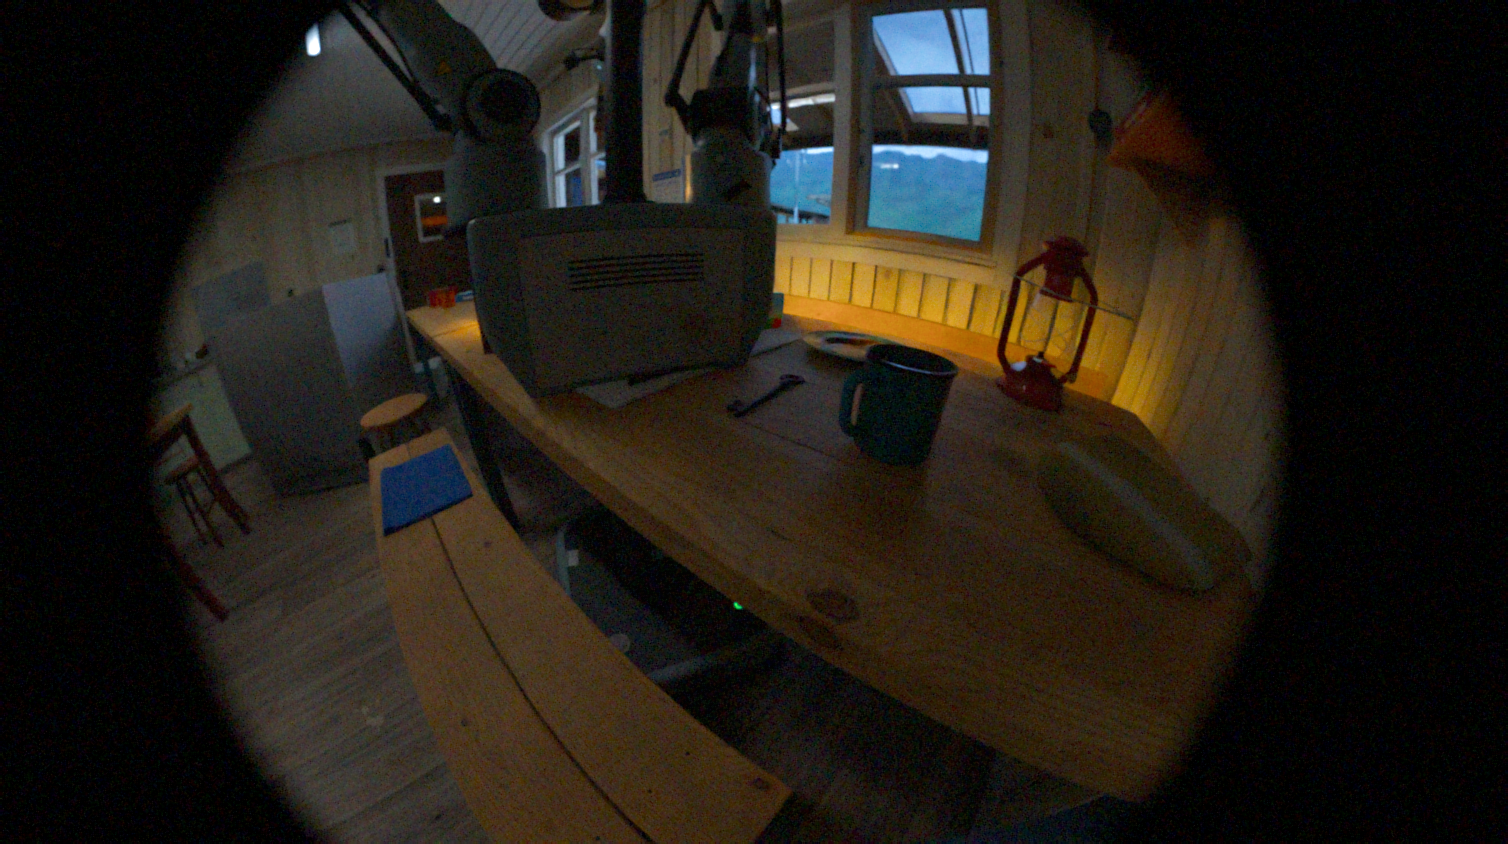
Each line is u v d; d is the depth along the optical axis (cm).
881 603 17.6
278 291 153.3
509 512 115.5
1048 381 40.7
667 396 42.1
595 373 43.7
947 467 29.2
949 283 94.1
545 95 177.4
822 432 34.7
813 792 52.5
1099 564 17.3
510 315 36.2
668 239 39.4
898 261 101.1
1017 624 15.0
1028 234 71.4
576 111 168.4
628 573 73.1
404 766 44.8
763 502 25.5
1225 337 23.4
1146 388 50.5
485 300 34.2
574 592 72.5
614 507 28.7
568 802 25.0
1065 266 33.8
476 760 26.7
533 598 49.0
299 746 35.5
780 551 21.3
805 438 33.6
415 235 235.1
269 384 94.2
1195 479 28.3
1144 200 43.4
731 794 27.3
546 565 107.2
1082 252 31.1
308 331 96.5
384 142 173.8
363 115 126.0
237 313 116.6
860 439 31.1
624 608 69.9
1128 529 16.6
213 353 70.7
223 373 77.3
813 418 37.4
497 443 175.2
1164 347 43.8
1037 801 29.0
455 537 58.5
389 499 64.0
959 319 96.0
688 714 35.7
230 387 81.9
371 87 102.2
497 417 203.0
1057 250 34.0
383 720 52.3
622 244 37.6
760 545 21.8
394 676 63.6
